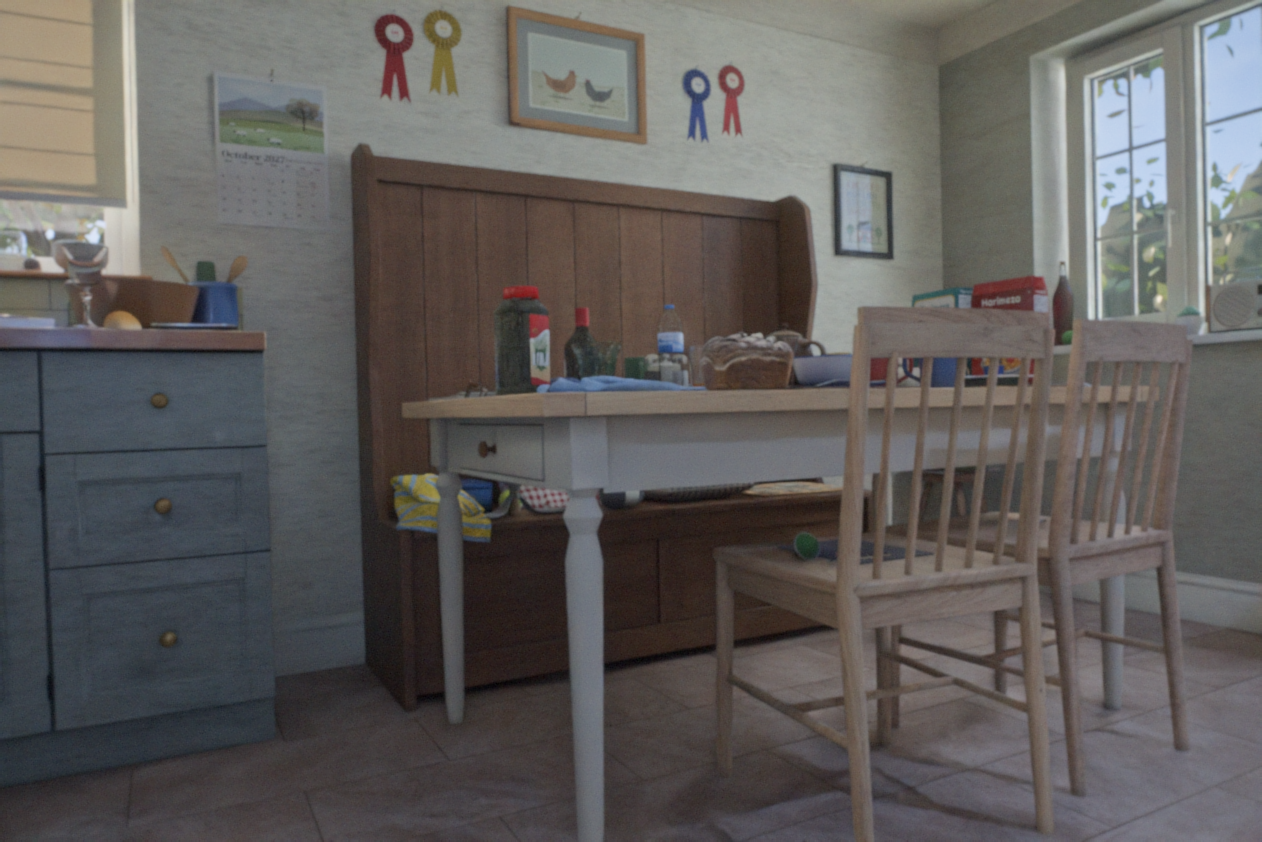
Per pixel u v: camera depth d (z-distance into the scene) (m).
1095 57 3.204
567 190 2.791
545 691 2.269
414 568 2.157
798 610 1.462
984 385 1.906
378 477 2.387
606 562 2.418
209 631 1.856
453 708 2.039
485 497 2.419
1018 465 3.402
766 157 3.264
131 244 2.441
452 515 2.024
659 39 3.041
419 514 2.174
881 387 1.656
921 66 3.643
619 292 2.901
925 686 1.619
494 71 2.756
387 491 2.543
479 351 2.674
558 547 2.340
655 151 3.036
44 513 1.724
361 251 2.427
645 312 2.948
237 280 2.407
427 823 1.547
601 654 1.382
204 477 1.847
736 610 2.627
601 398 1.330
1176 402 1.766
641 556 2.470
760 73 3.248
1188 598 2.821
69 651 1.728
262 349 1.870
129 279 1.965
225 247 2.392
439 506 2.035
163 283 2.011
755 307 3.165
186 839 1.500
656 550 2.493
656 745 1.886
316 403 2.509
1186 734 1.775
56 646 1.717
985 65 3.478
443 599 2.033
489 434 1.736
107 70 2.298
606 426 1.371
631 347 2.924
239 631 1.884
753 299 3.160
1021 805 1.559
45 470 1.708
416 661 2.161
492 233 2.690
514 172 2.705
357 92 2.557
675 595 2.515
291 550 2.479
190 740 1.886
